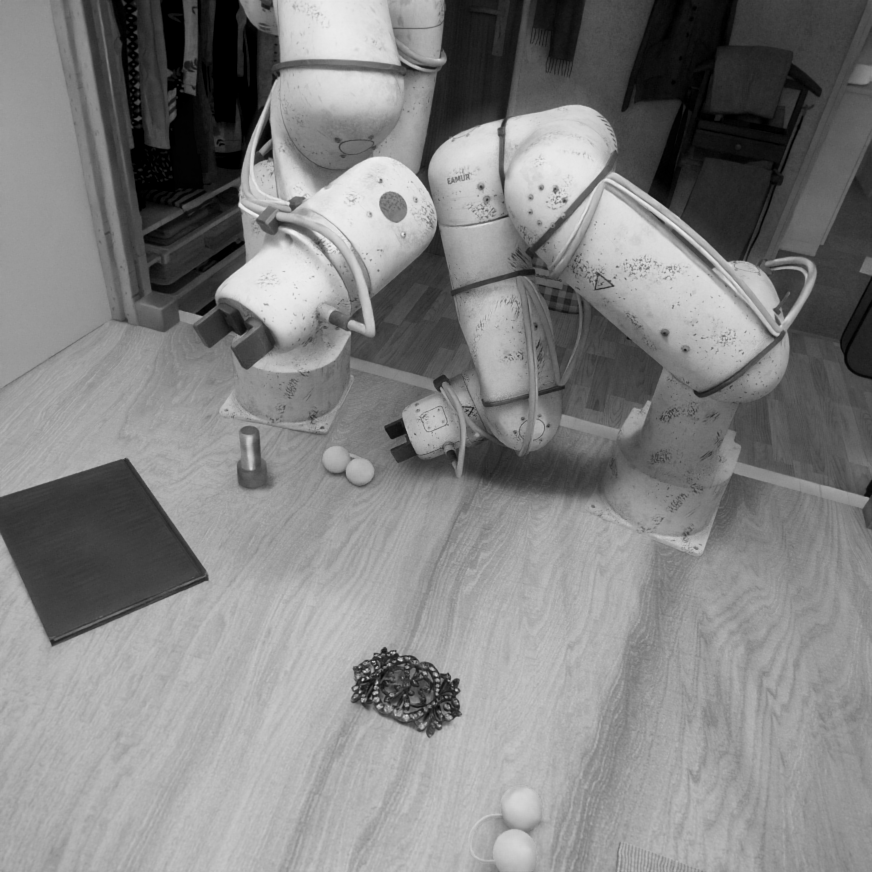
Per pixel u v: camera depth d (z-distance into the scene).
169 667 0.584
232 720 0.555
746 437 2.604
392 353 2.762
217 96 1.938
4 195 0.769
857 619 0.716
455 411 0.741
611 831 0.524
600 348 2.990
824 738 0.606
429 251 3.504
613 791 0.547
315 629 0.630
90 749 0.525
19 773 0.506
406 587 0.679
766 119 2.744
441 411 0.758
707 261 2.840
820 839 0.538
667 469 0.740
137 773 0.515
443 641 0.636
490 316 0.650
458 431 0.750
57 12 0.758
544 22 2.771
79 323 0.928
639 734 0.588
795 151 2.866
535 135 0.548
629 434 0.786
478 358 0.673
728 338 0.547
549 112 0.603
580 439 0.897
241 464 0.755
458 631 0.646
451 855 0.498
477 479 0.813
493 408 0.696
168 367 0.911
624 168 3.071
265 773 0.526
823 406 2.840
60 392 0.845
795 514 0.833
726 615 0.700
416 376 0.970
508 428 0.705
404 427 0.785
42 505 0.689
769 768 0.578
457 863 0.494
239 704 0.566
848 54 2.638
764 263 0.654
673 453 0.730
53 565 0.636
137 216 0.916
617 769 0.562
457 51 2.962
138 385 0.874
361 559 0.699
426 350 2.809
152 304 0.957
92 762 0.518
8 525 0.665
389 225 0.487
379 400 0.911
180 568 0.650
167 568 0.648
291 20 0.487
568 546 0.747
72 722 0.539
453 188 0.627
